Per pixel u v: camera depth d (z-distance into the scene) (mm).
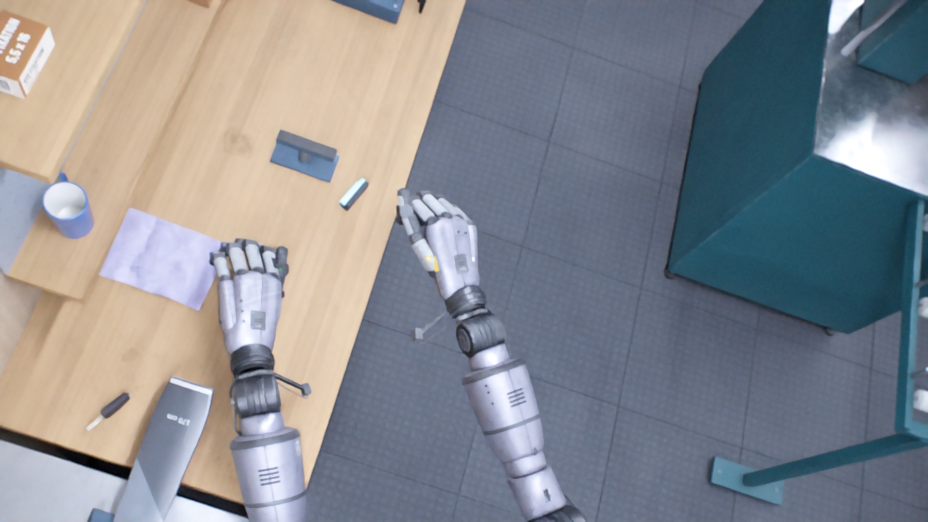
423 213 1703
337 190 1973
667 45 3487
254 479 1521
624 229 3155
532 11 3414
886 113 2357
